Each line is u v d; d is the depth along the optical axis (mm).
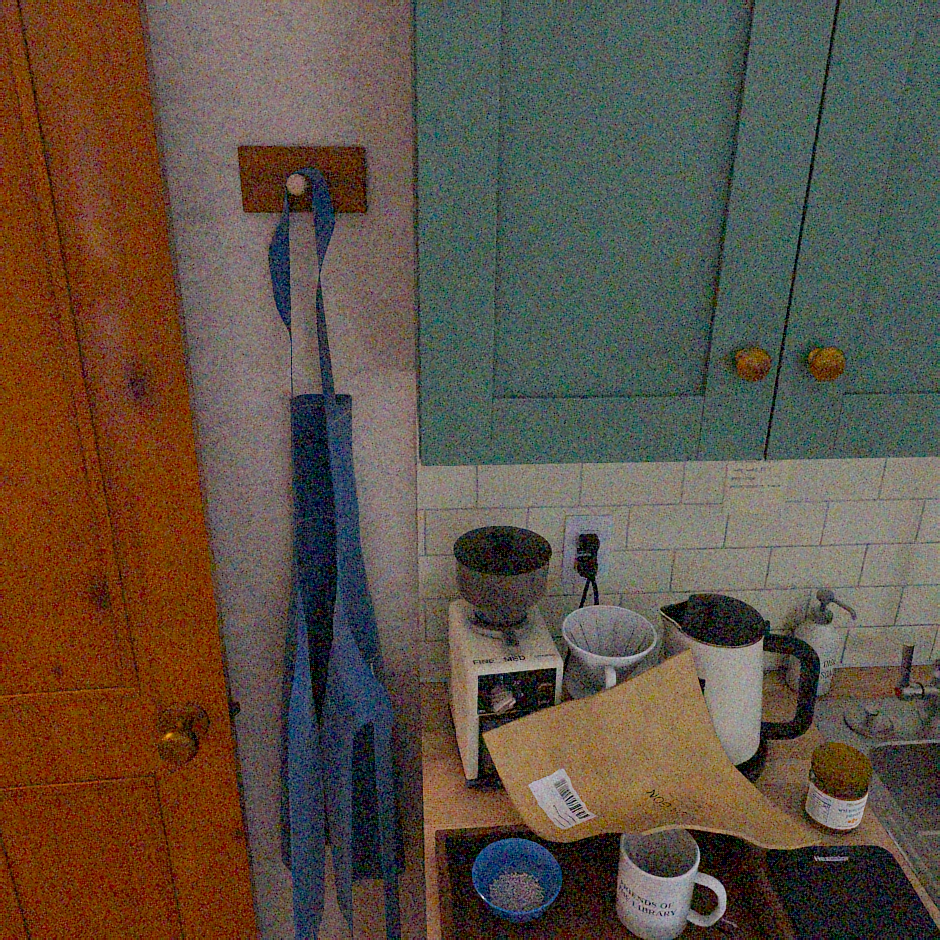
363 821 1339
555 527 1234
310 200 1024
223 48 969
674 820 899
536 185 752
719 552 1271
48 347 941
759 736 1139
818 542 1276
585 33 706
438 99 711
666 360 825
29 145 855
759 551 1275
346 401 1113
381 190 1042
